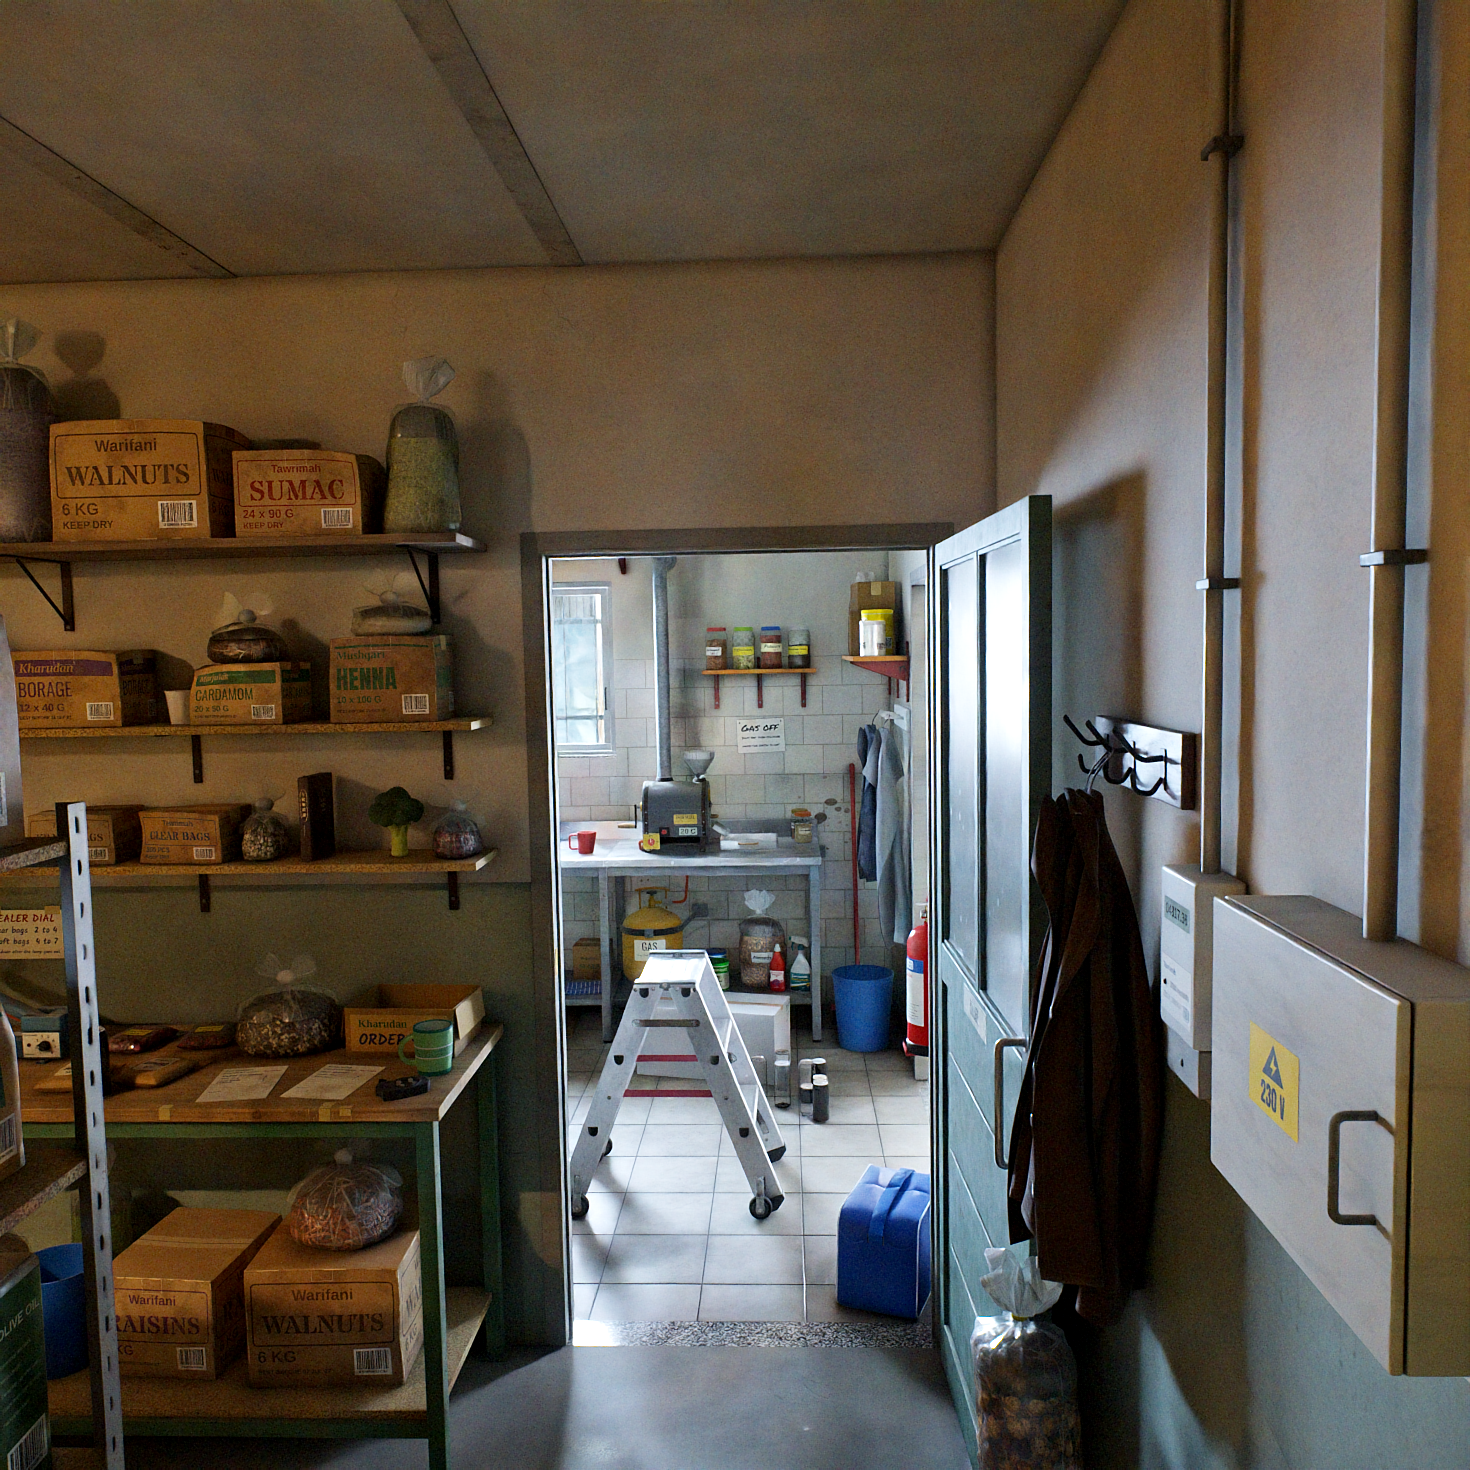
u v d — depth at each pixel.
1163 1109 1.754
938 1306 3.205
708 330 3.043
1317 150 1.207
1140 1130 1.814
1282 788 1.316
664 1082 5.236
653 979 3.987
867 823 5.633
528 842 3.163
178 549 2.863
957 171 2.489
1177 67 1.622
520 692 3.134
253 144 2.293
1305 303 1.240
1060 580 2.351
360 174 2.445
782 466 3.061
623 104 2.155
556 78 2.053
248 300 3.089
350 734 3.163
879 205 2.673
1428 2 0.998
